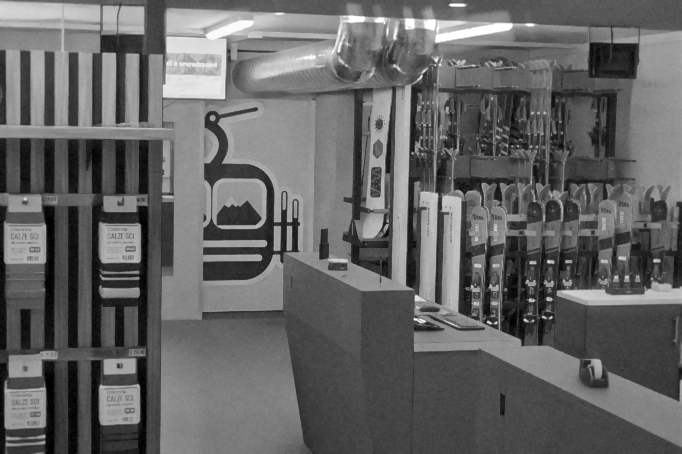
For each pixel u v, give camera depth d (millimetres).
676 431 3028
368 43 7842
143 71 2963
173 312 11408
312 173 11989
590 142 10864
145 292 3012
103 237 2760
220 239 11812
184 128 11283
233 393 8400
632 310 7053
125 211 2784
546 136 9423
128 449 2821
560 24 6154
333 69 8132
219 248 11817
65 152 2911
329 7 5509
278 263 11982
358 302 5514
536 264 8541
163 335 10601
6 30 10799
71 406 2990
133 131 2689
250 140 11802
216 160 11733
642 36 9973
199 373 9040
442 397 5609
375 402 5526
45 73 2904
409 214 9570
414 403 5576
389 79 8277
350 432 5928
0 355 2902
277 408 7987
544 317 8568
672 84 9527
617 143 10385
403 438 5577
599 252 8700
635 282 7246
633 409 3256
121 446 2816
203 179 11369
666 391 7158
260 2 5345
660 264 8792
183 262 11391
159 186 2976
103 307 2967
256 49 11391
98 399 3005
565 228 8619
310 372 6595
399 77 8169
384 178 10358
